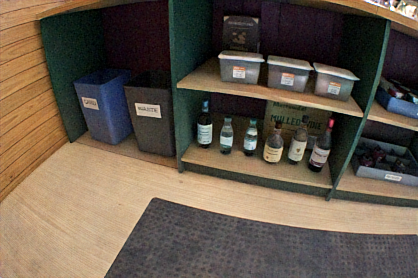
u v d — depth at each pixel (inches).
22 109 39.88
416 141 42.76
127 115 57.28
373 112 29.08
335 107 29.78
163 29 53.65
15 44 33.62
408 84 39.00
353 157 41.92
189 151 47.02
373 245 28.65
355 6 20.21
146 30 55.06
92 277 26.05
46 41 40.29
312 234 33.04
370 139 45.79
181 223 36.20
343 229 33.07
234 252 31.33
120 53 61.33
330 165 41.32
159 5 50.16
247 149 44.38
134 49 59.29
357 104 31.31
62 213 35.82
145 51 58.68
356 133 30.55
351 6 20.45
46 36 39.81
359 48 30.73
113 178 45.28
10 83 35.12
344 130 36.38
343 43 39.53
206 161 44.26
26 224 31.88
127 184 43.98
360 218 34.51
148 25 54.09
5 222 30.86
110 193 41.53
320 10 39.52
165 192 42.52
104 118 50.66
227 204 40.08
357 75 31.84
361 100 29.72
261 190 42.95
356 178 38.53
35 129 44.74
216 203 40.32
